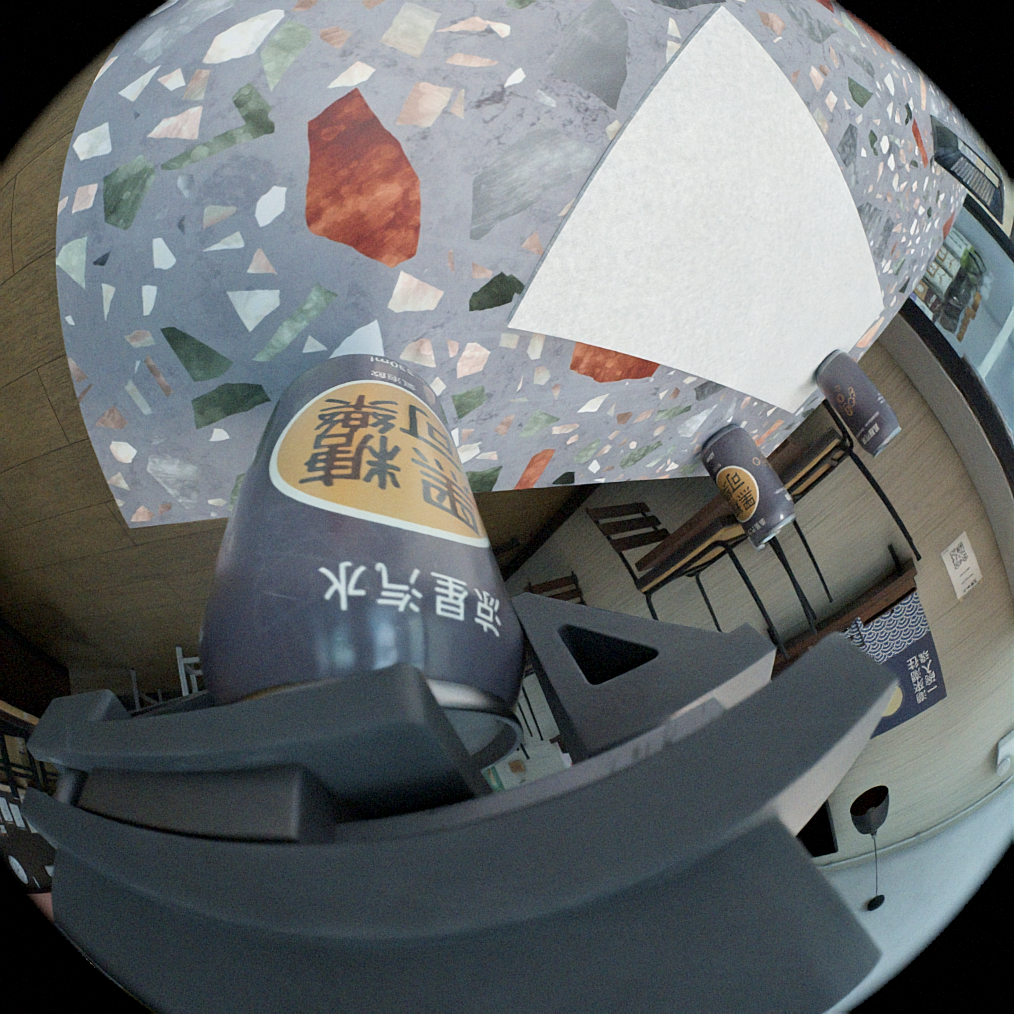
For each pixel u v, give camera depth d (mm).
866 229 162
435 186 110
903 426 874
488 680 58
